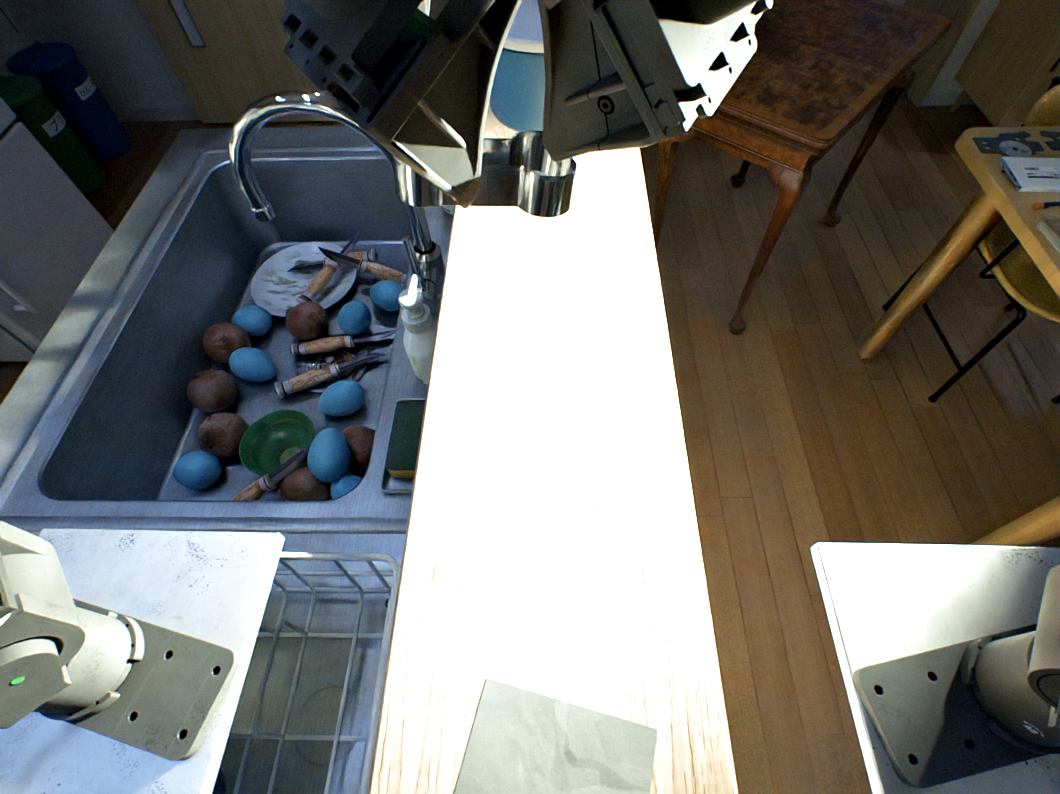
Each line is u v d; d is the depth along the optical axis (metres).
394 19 0.205
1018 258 1.411
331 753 0.484
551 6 0.196
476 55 0.240
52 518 0.636
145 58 2.441
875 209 2.168
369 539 0.614
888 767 0.353
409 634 0.418
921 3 2.665
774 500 1.513
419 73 0.213
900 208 2.167
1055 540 1.429
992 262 1.373
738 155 1.443
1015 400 1.666
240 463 0.886
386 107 0.215
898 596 0.410
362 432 0.832
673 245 2.088
